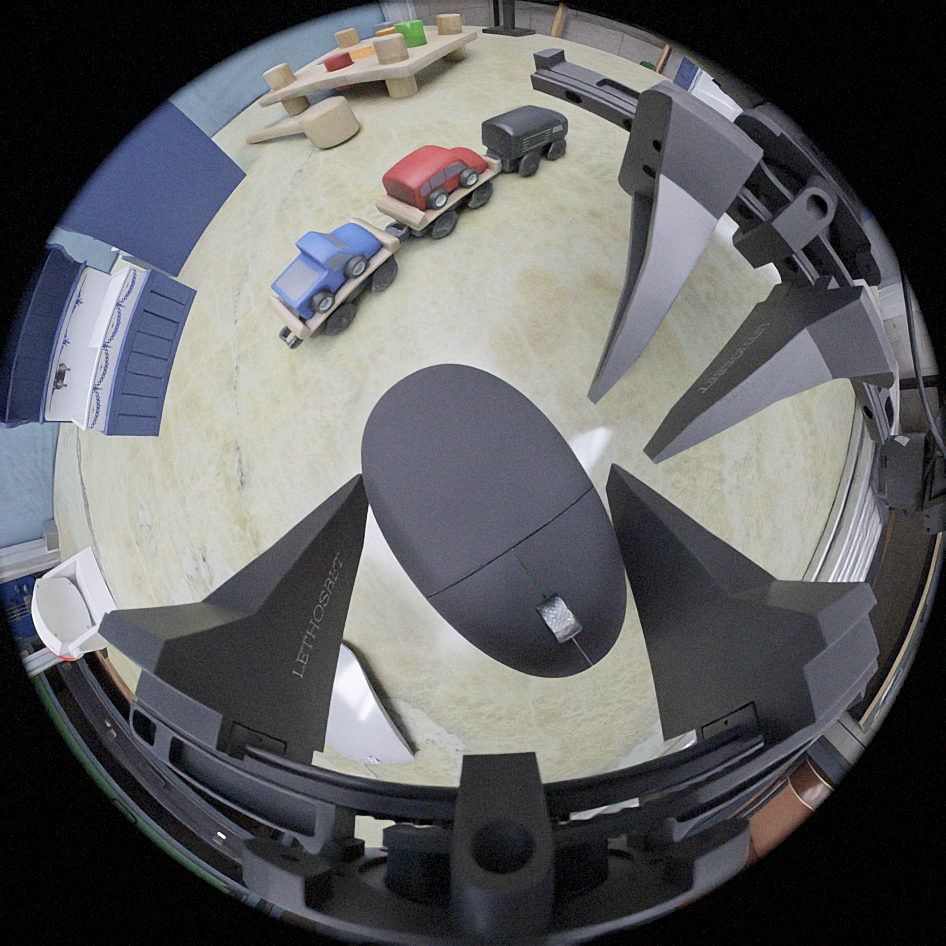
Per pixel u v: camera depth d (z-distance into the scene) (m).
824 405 0.137
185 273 0.163
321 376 0.160
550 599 0.083
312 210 0.154
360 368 0.158
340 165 0.150
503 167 0.135
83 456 0.186
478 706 0.166
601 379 0.069
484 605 0.081
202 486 0.170
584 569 0.081
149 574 0.181
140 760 0.320
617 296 0.147
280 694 0.052
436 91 0.138
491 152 0.126
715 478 0.149
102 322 0.097
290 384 0.161
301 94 0.107
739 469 0.148
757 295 0.138
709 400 0.064
